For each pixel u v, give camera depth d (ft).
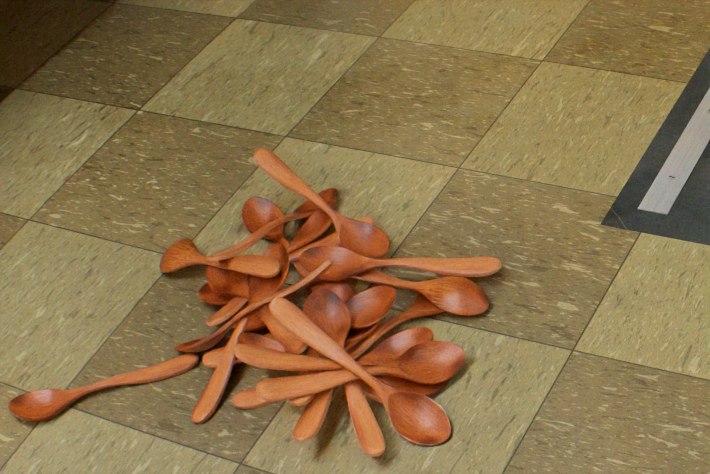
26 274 4.546
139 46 5.733
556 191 4.829
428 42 5.634
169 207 4.822
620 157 4.974
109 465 3.854
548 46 5.575
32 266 4.580
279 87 5.414
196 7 5.975
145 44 5.743
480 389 4.095
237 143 5.119
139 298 4.436
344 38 5.689
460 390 4.092
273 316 3.925
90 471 3.834
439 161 4.985
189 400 4.066
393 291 4.207
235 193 4.874
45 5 6.102
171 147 5.117
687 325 4.292
